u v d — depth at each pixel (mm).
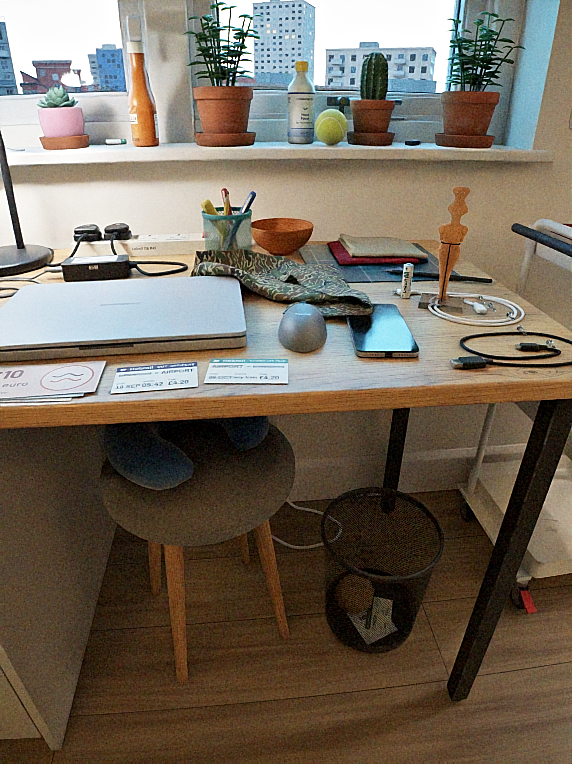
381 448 1346
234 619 1061
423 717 880
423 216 1039
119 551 1223
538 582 1141
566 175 1024
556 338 590
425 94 1075
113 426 774
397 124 1067
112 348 540
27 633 740
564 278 1146
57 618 861
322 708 897
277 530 1291
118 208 968
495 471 1335
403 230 1050
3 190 926
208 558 1208
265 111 1057
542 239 832
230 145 913
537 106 959
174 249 909
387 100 929
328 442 1317
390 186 1001
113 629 1035
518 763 807
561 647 995
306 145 951
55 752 819
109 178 938
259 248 955
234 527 725
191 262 870
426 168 990
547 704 894
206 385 489
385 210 1025
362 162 972
